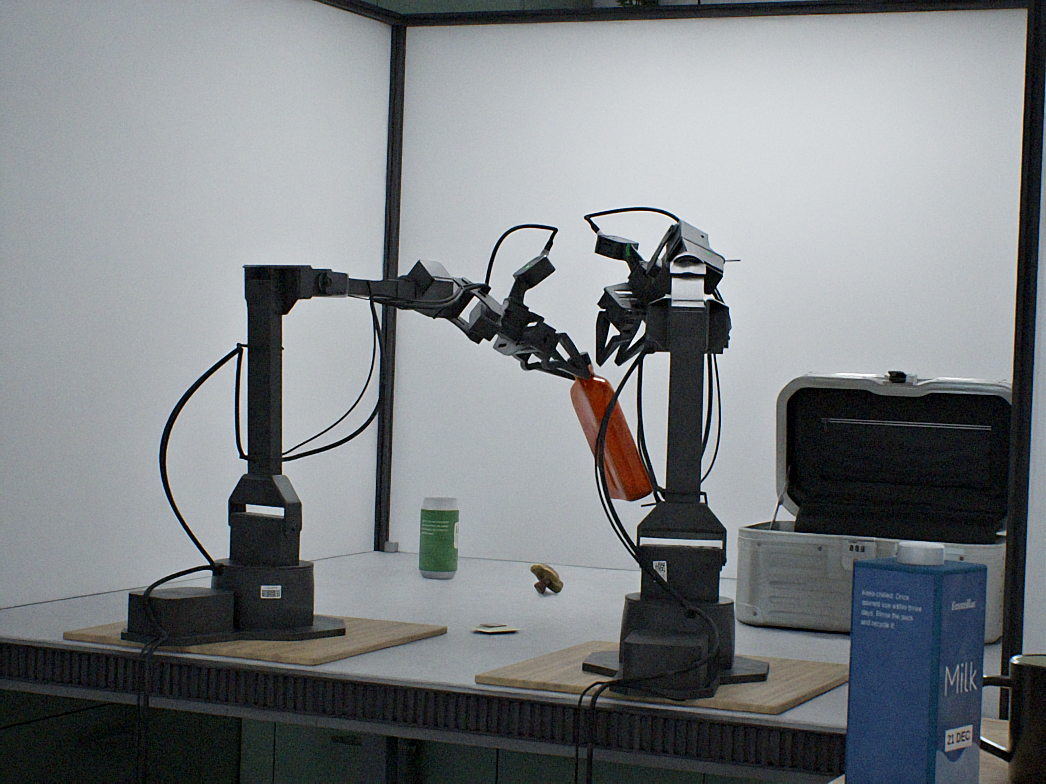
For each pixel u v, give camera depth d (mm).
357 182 3677
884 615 1489
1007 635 2112
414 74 3770
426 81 3760
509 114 3696
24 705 3478
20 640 2581
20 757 3474
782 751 2177
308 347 3547
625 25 3609
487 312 2911
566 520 3657
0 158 2797
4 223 2810
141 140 3086
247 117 3345
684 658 2255
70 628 2678
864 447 3112
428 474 3762
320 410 3592
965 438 3053
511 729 2299
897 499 3094
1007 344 3354
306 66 3504
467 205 3729
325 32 3556
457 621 2876
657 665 2260
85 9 2951
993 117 3361
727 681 2356
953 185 3387
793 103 3492
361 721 2414
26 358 2864
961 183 3382
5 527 2838
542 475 3674
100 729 3666
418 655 2554
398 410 3785
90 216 2981
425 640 2684
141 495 3123
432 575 3374
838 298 3463
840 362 3462
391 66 3765
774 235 3506
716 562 2425
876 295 3438
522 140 3687
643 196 3598
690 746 2215
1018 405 2107
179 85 3169
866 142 3444
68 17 2917
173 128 3159
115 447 3059
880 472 3108
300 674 2399
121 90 3036
